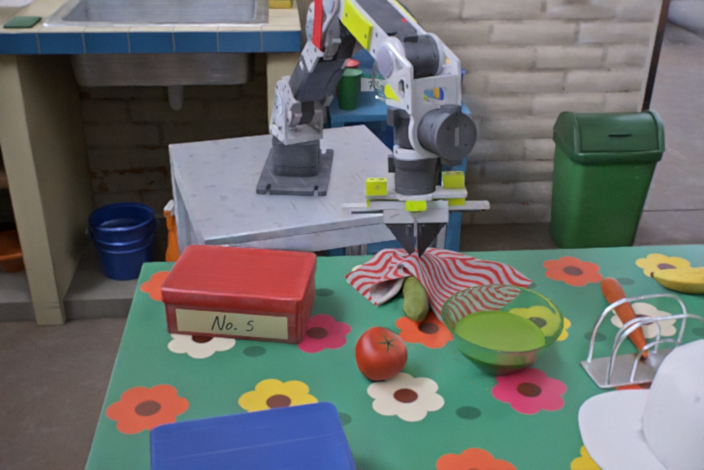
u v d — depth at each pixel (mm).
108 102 2672
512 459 848
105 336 2332
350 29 1115
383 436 877
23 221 2213
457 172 1113
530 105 2821
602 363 995
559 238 2847
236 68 2151
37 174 2160
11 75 2025
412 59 1016
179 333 1042
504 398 938
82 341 2308
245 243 1305
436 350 1022
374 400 931
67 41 1972
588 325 1078
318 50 1241
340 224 1346
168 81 2152
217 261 1080
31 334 2335
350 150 1629
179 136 2747
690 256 1256
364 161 1578
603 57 2765
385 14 1095
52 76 2334
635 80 2809
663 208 3174
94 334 2340
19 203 2187
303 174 1476
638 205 2732
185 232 1699
